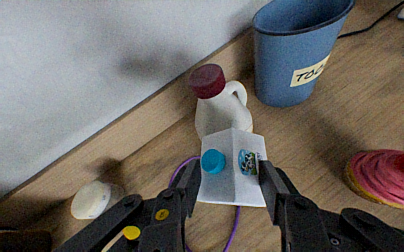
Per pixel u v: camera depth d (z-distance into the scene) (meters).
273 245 0.174
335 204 0.175
